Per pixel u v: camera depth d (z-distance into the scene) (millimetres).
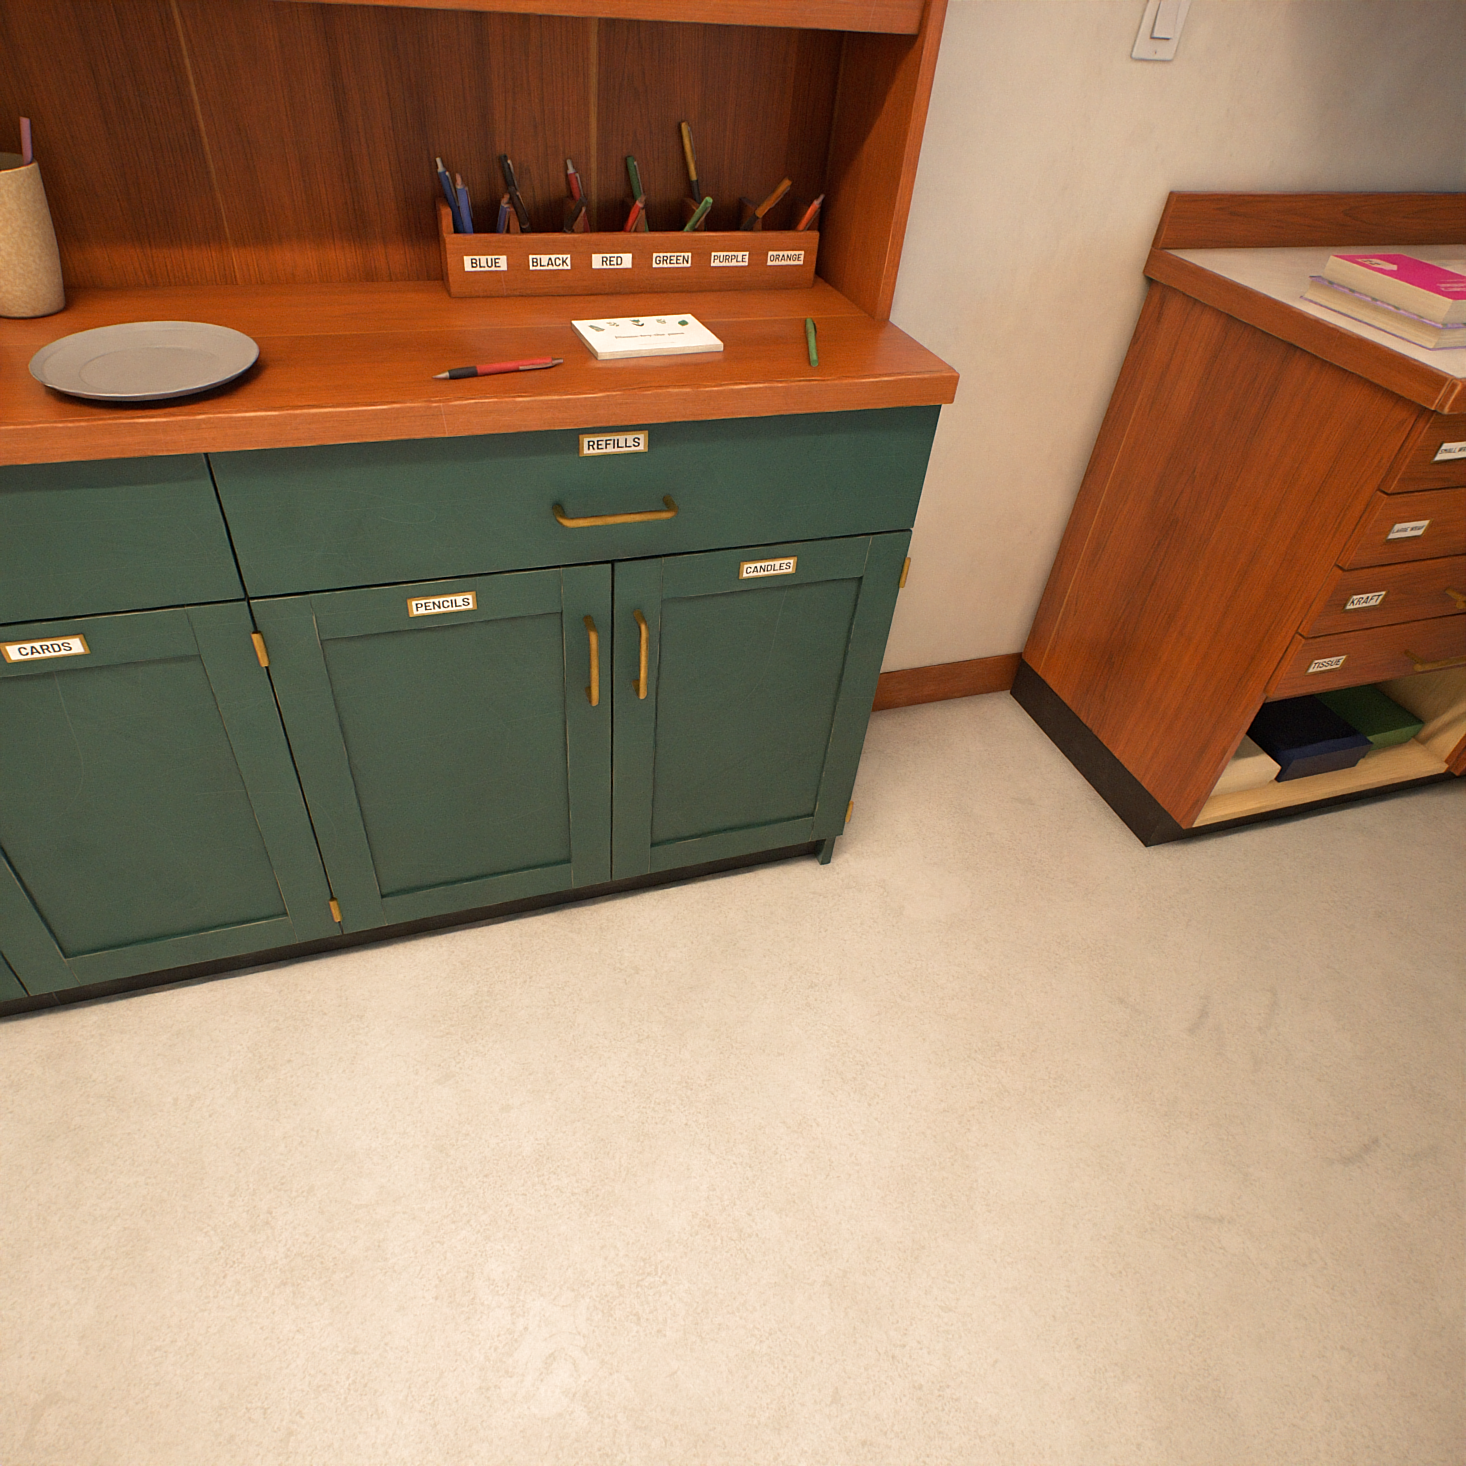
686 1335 1129
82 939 1272
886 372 1091
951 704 2082
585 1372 1093
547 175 1194
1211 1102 1405
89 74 1003
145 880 1242
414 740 1232
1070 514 1864
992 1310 1172
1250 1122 1385
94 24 980
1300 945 1640
